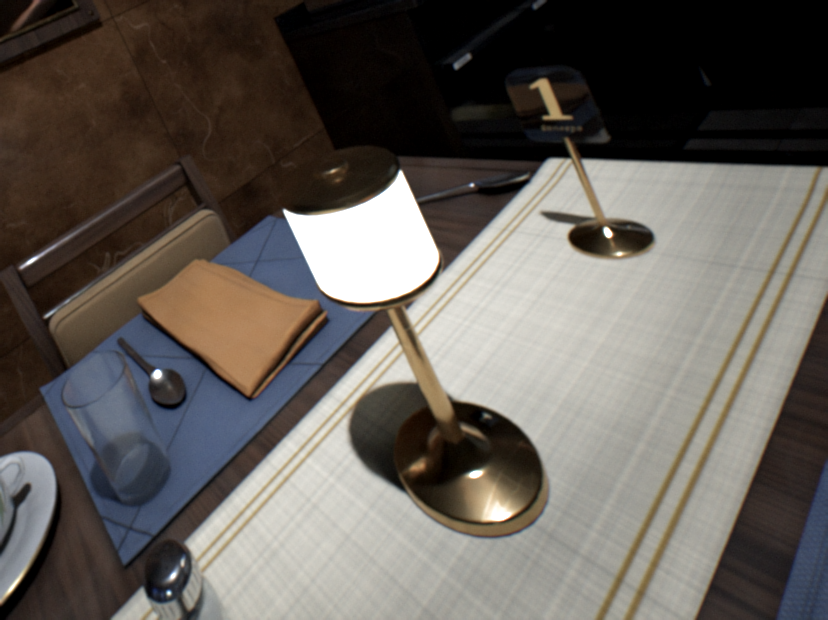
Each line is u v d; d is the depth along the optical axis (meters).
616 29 1.525
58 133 1.235
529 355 0.409
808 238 0.394
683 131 1.609
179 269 0.858
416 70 1.206
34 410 0.641
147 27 1.370
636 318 0.397
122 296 0.811
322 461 0.403
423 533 0.327
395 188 0.304
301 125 1.537
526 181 0.625
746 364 0.334
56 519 0.469
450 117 1.184
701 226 0.449
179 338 0.617
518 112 0.501
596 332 0.401
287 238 0.753
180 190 1.347
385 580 0.313
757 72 1.627
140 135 1.321
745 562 0.254
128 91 1.324
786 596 0.236
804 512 0.261
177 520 0.414
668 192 0.503
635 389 0.350
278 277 0.669
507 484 0.319
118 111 1.305
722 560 0.258
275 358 0.510
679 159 1.594
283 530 0.368
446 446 0.345
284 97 1.525
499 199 0.616
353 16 1.287
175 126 1.366
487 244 0.550
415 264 0.302
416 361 0.340
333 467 0.395
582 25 1.453
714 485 0.285
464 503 0.321
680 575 0.259
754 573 0.250
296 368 0.506
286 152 1.502
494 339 0.437
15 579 0.410
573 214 0.535
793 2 1.502
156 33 1.378
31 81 1.225
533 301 0.455
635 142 1.487
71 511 0.470
